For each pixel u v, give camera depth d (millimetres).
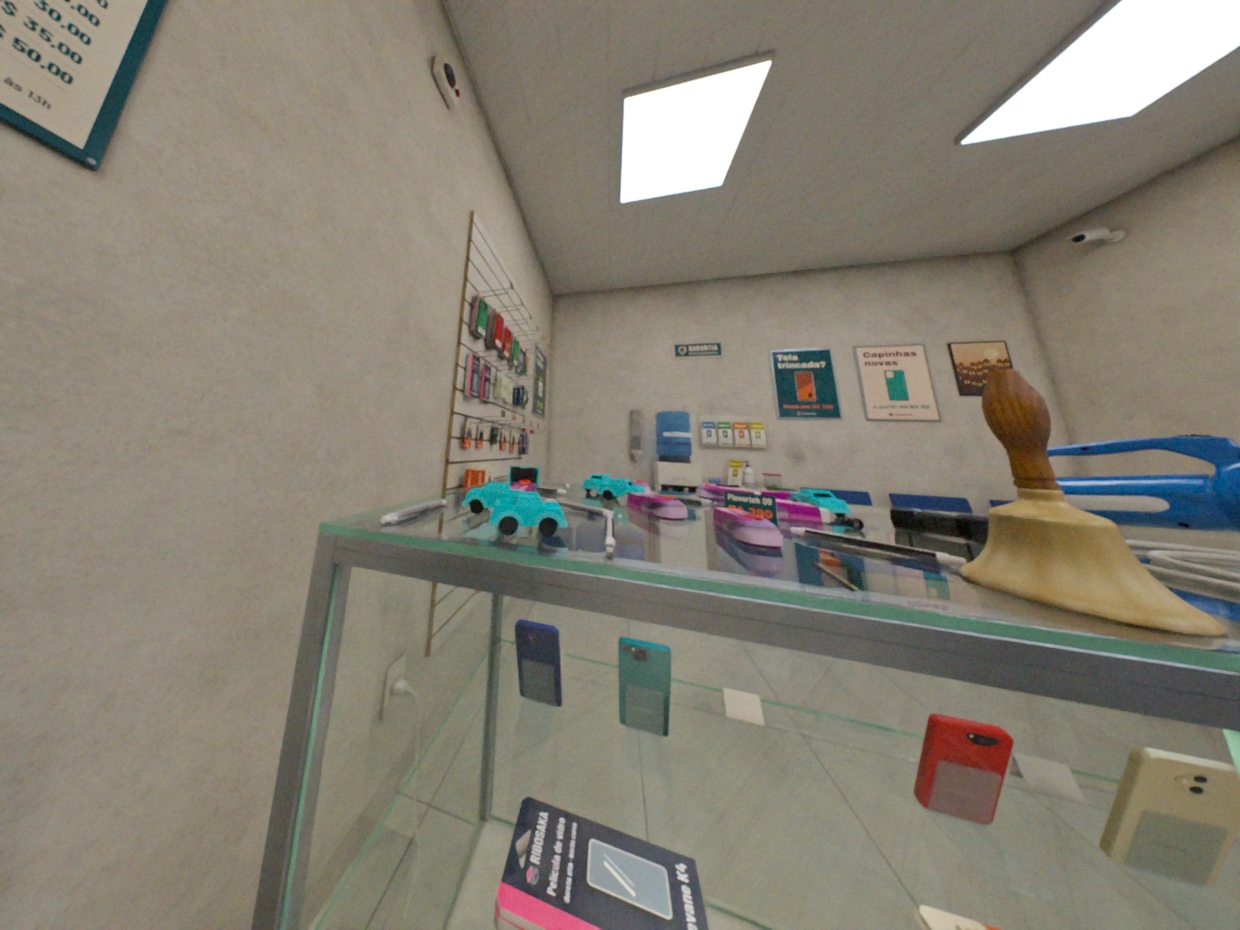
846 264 2501
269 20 543
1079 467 1932
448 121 1148
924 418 2181
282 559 561
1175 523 365
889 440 2216
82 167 349
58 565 332
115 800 368
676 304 2835
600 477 595
